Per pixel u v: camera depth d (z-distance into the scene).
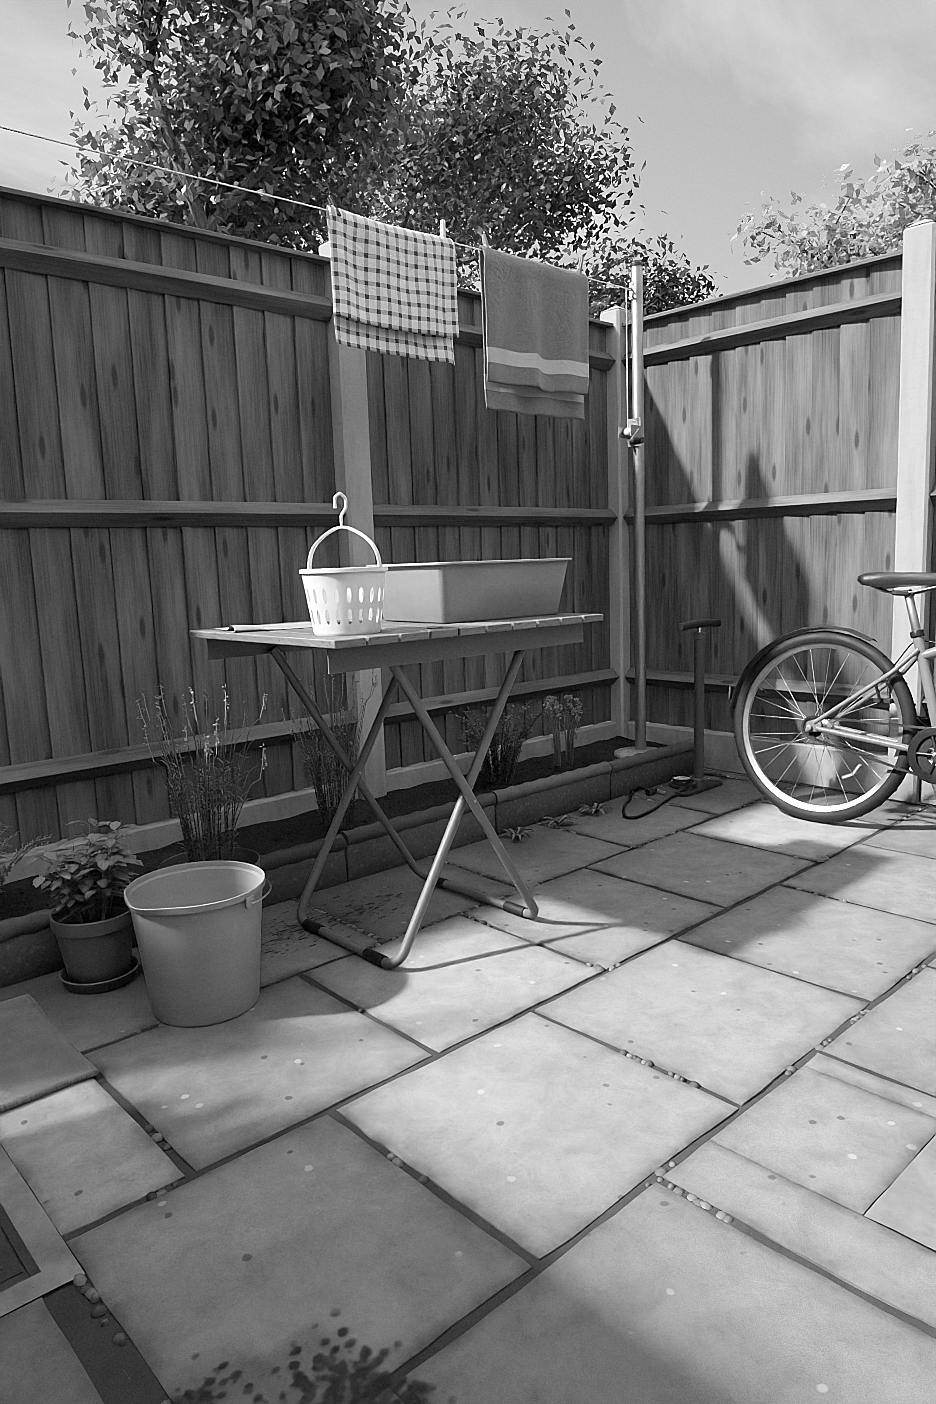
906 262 2.798
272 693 2.794
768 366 3.241
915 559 2.903
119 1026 1.719
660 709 3.797
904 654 2.969
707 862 2.532
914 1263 1.070
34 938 1.945
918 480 2.863
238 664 2.707
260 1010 1.769
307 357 2.763
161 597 2.526
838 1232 1.128
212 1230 1.173
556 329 2.998
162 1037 1.675
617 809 3.103
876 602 3.070
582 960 1.955
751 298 3.255
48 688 2.342
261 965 1.974
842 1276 1.059
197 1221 1.190
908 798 3.021
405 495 3.069
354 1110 1.431
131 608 2.473
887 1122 1.344
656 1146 1.315
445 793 3.064
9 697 2.280
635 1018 1.689
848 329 3.012
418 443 3.080
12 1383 0.945
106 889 1.847
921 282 2.774
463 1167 1.285
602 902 2.266
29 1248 1.146
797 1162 1.264
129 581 2.463
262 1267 1.107
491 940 2.062
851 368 3.024
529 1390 0.926
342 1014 1.744
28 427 2.250
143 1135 1.379
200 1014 1.700
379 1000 1.796
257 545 2.710
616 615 3.834
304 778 2.899
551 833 2.859
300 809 2.869
